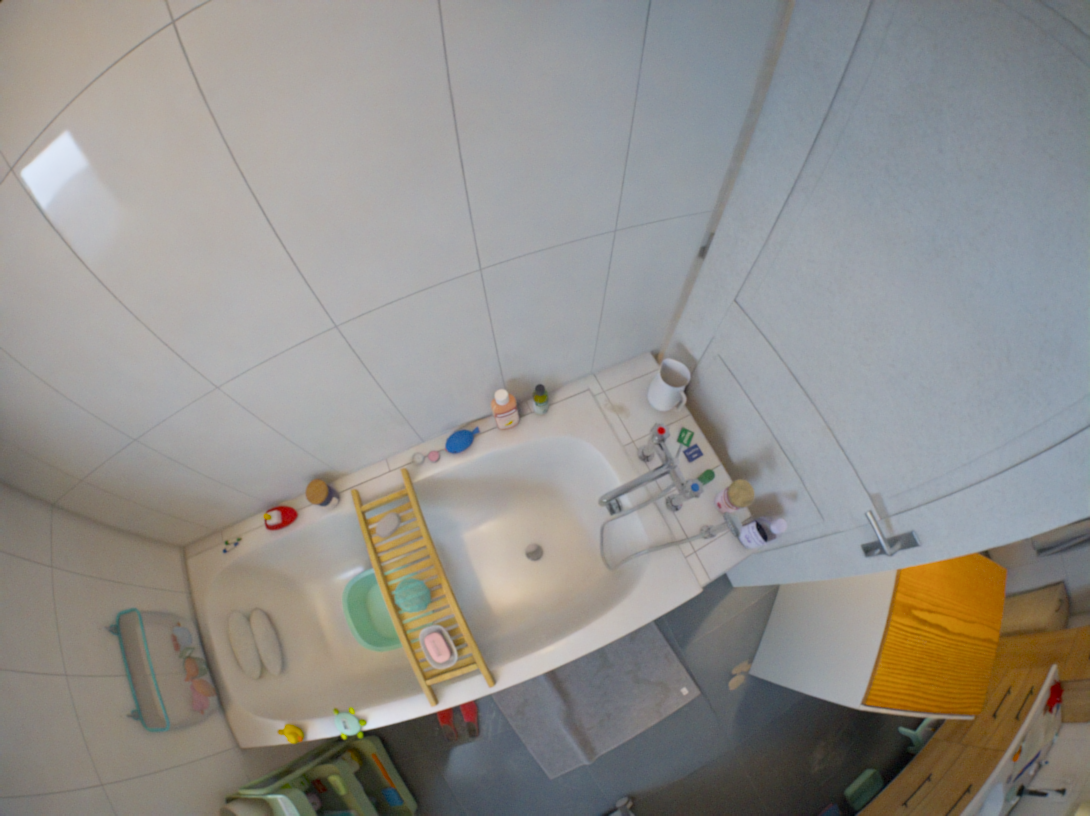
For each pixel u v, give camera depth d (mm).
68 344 287
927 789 589
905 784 711
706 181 736
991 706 690
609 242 803
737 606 1526
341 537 1228
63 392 323
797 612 1303
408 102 378
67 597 371
